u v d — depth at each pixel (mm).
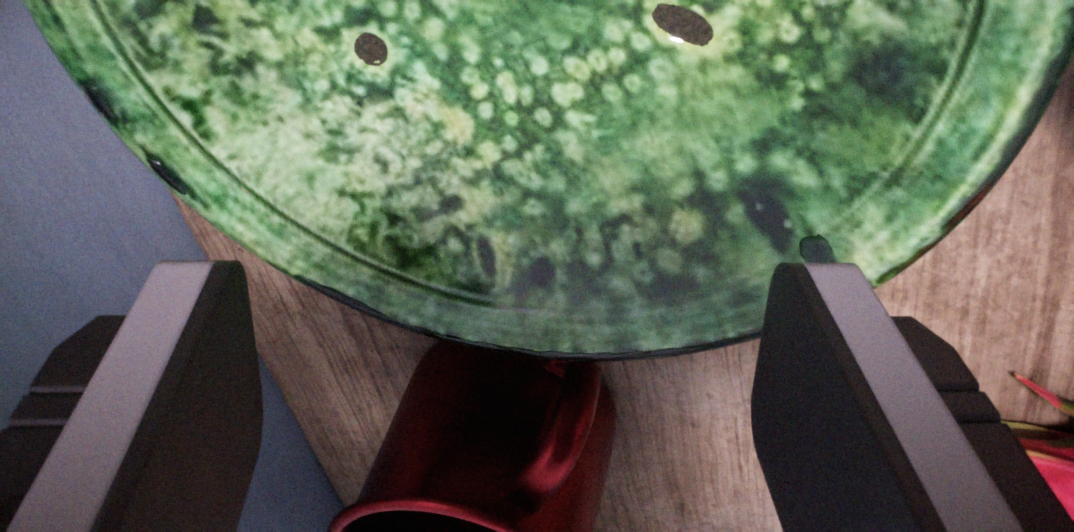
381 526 358
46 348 304
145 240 345
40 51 299
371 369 394
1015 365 312
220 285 86
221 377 86
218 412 85
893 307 308
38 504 63
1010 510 66
